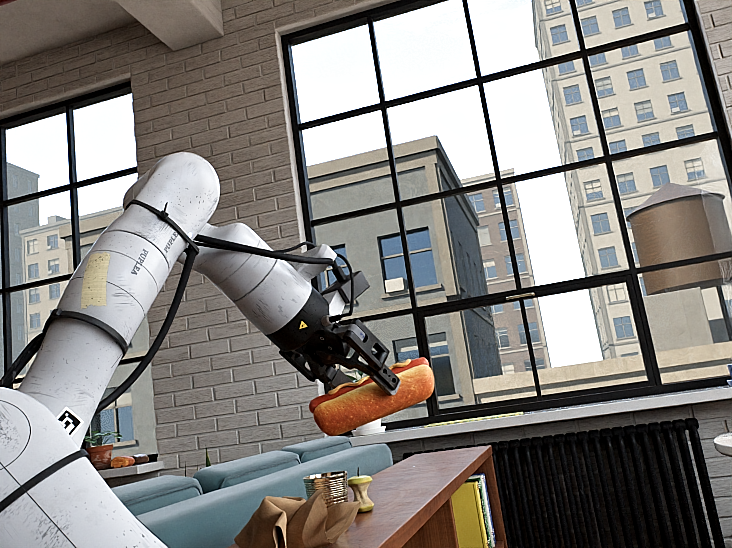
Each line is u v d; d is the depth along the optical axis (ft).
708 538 8.184
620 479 8.989
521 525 9.058
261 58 11.647
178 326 11.254
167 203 1.926
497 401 9.860
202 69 11.979
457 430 8.980
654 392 9.278
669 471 8.840
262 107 11.479
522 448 9.050
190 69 12.025
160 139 11.967
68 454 1.392
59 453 1.383
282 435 10.426
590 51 10.336
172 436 10.951
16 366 1.772
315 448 6.676
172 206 2.027
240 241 2.220
